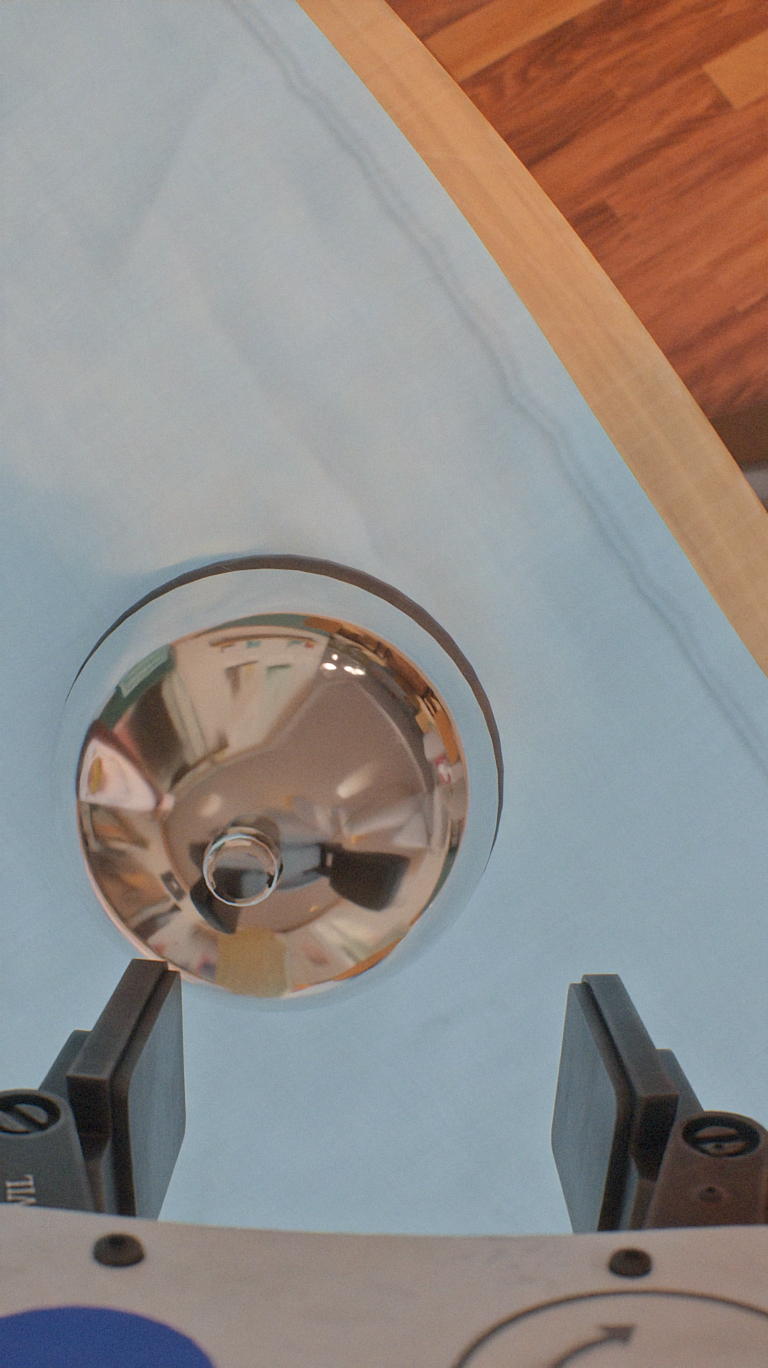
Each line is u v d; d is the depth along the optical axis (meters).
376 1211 0.222
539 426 0.200
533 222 0.195
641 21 1.031
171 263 0.197
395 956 0.173
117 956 0.216
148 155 0.195
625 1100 0.117
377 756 0.163
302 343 0.199
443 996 0.215
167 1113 0.142
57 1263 0.074
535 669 0.205
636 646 0.204
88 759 0.169
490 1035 0.215
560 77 1.044
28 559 0.205
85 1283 0.071
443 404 0.200
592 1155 0.126
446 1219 0.222
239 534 0.204
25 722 0.210
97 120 0.194
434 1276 0.075
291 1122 0.220
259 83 0.192
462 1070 0.217
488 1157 0.219
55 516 0.204
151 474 0.203
